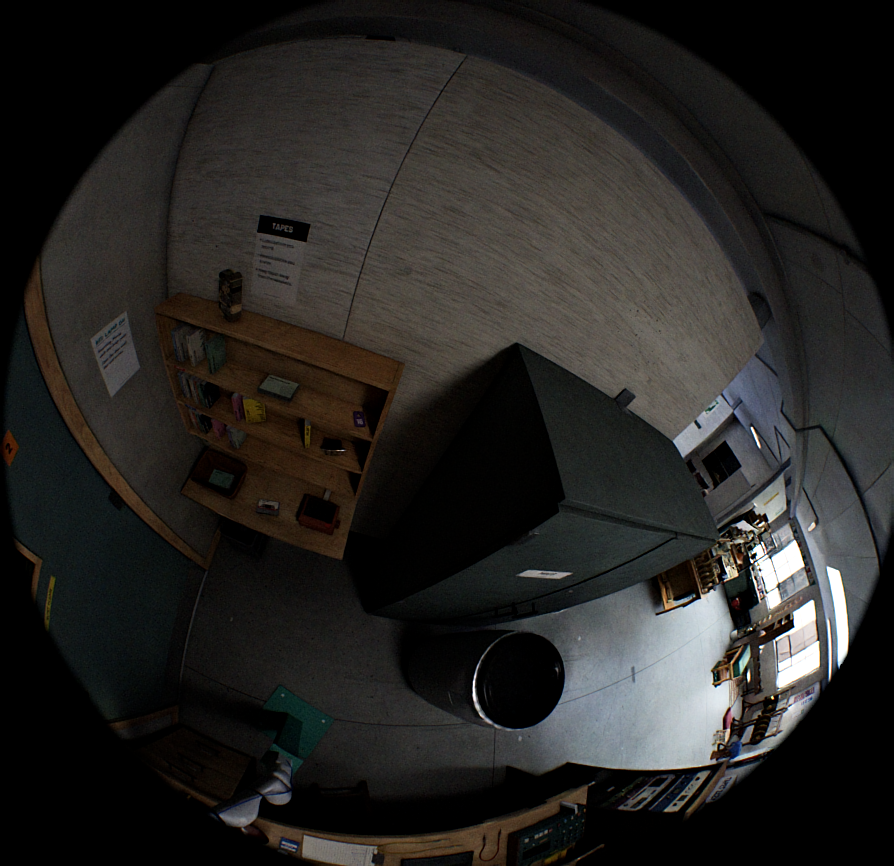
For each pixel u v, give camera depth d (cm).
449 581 57.7
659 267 43.3
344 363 57.1
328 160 31.6
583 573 55.2
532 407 46.7
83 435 22.4
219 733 40.3
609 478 39.4
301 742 64.4
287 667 97.3
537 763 88.9
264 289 50.7
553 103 21.5
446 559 59.2
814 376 40.5
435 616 114.6
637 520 36.6
